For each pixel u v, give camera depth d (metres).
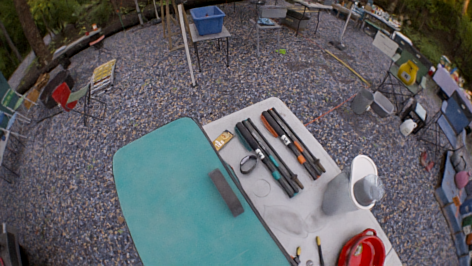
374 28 3.664
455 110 1.040
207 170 0.366
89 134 1.515
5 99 0.975
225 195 0.303
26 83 2.108
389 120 1.736
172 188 0.340
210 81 2.002
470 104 1.260
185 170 0.367
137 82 2.016
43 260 0.553
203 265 0.252
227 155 0.631
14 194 0.820
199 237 0.282
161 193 0.331
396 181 1.252
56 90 1.525
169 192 0.333
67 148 1.392
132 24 3.380
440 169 1.232
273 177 0.583
